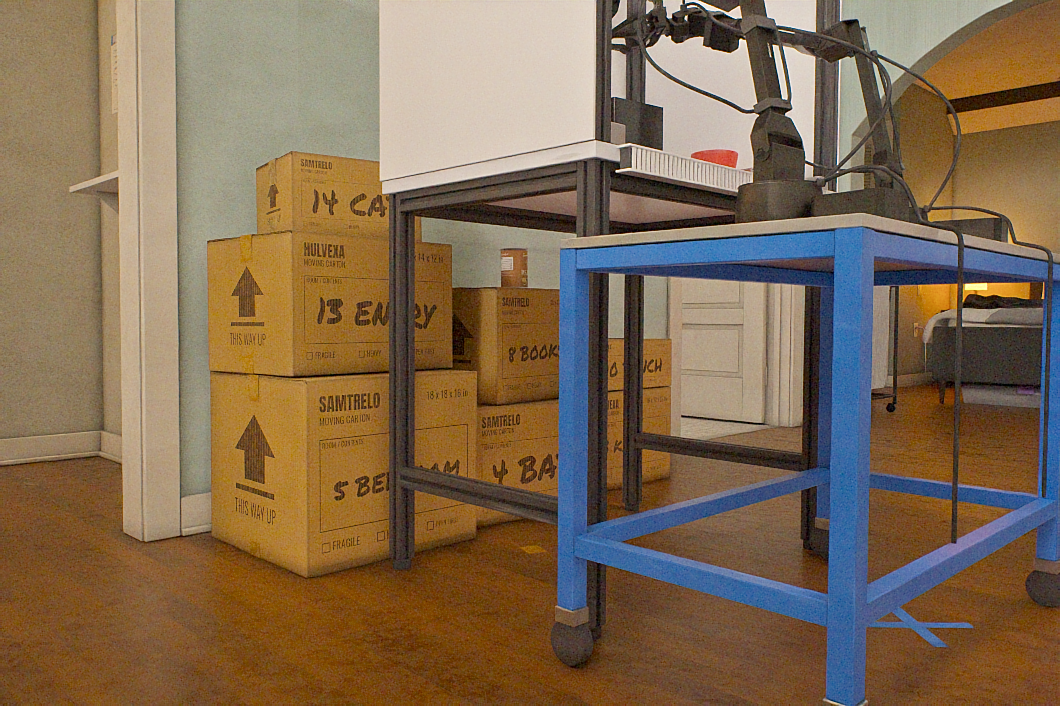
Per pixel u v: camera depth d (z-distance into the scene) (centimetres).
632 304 231.6
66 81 311.0
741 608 155.8
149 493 199.0
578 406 127.5
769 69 128.1
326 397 173.7
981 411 495.4
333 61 232.1
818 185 122.8
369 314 190.4
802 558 188.6
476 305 221.5
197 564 181.5
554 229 208.2
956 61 614.7
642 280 232.8
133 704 116.0
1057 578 156.1
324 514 174.2
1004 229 144.0
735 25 171.6
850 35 157.3
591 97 134.3
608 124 136.9
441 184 163.9
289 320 176.2
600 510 140.4
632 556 119.5
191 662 130.2
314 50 227.9
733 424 427.8
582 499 128.8
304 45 225.7
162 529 201.4
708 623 148.0
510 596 161.8
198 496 207.6
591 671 127.7
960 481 279.8
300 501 173.2
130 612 151.9
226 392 196.7
